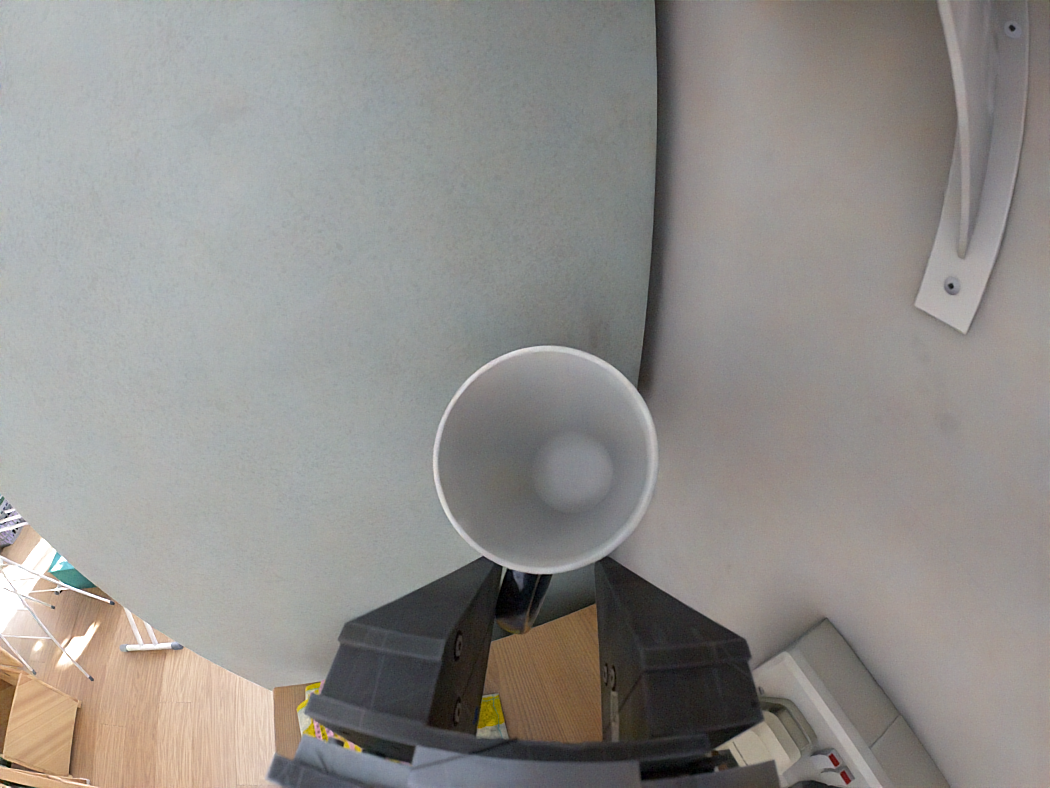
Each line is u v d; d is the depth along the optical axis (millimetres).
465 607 90
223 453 181
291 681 381
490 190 160
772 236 142
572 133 155
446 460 142
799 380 149
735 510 212
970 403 72
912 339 91
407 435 222
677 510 281
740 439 198
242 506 205
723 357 198
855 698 104
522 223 175
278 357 167
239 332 152
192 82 85
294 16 87
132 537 181
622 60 139
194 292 133
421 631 73
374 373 192
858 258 105
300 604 283
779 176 126
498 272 185
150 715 622
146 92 76
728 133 142
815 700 112
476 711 95
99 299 110
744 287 168
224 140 105
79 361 116
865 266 103
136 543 185
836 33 70
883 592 110
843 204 103
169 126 90
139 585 205
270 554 237
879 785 64
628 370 255
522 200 168
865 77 71
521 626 132
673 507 286
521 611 130
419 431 223
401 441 223
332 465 214
